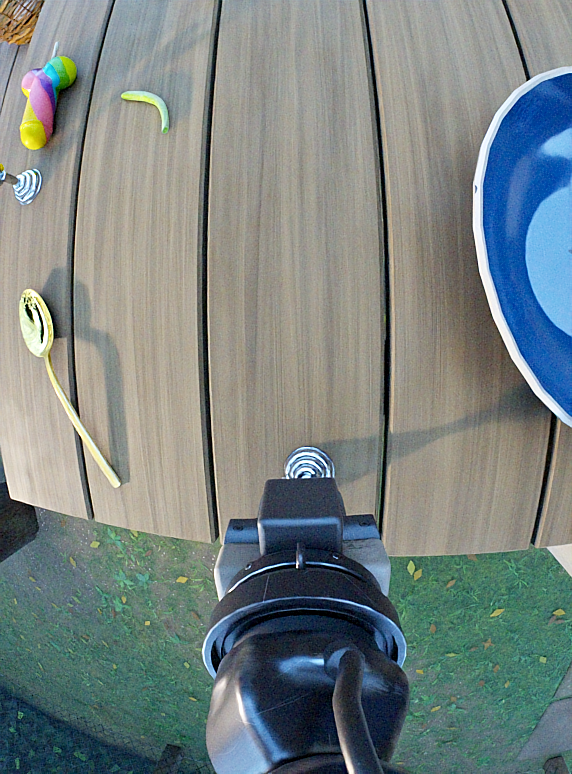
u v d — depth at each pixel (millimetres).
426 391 235
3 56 593
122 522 286
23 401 292
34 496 303
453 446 235
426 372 233
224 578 120
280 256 241
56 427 288
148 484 276
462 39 199
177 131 243
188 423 264
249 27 224
